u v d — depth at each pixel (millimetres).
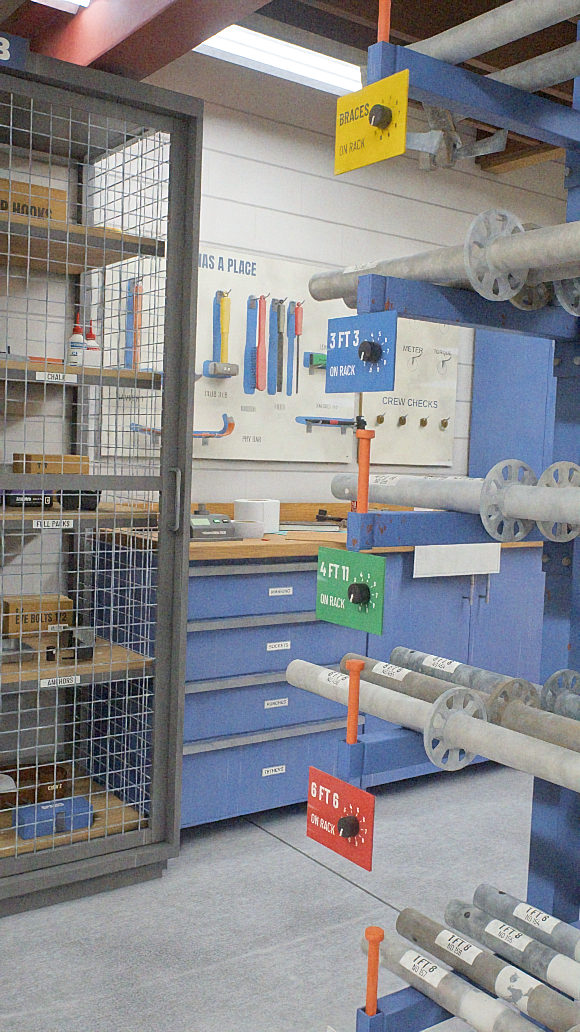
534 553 3691
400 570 3301
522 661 3700
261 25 2811
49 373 2513
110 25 2491
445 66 1427
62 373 2533
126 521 2673
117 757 3006
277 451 3676
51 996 2129
